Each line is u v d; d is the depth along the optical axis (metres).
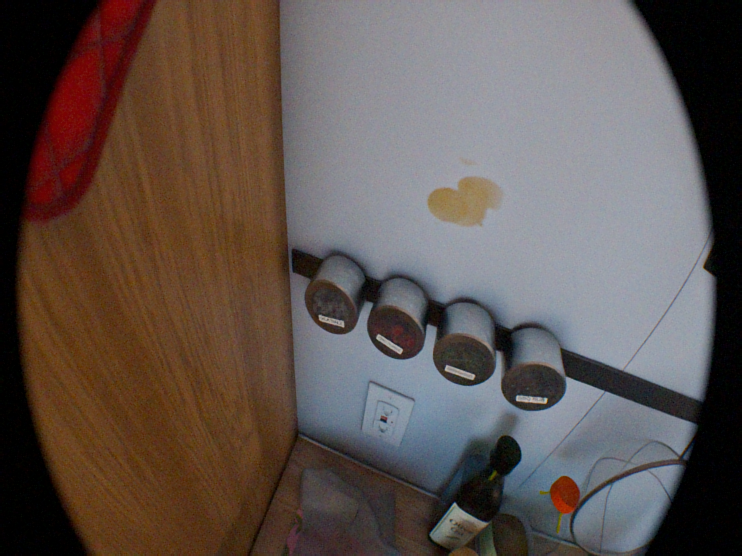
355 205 0.309
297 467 0.569
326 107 0.268
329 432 0.571
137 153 0.150
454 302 0.331
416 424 0.469
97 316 0.147
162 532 0.236
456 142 0.249
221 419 0.302
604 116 0.203
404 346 0.327
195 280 0.221
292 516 0.516
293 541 0.491
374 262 0.338
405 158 0.270
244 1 0.195
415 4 0.209
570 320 0.297
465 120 0.239
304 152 0.297
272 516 0.511
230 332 0.285
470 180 0.260
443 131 0.248
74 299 0.132
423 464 0.525
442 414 0.437
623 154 0.211
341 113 0.267
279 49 0.252
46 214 0.099
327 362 0.460
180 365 0.224
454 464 0.495
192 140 0.187
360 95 0.254
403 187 0.284
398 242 0.315
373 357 0.421
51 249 0.115
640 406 0.320
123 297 0.162
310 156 0.297
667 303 0.252
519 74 0.210
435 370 0.395
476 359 0.308
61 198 0.106
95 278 0.142
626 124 0.200
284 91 0.272
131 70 0.133
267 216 0.303
